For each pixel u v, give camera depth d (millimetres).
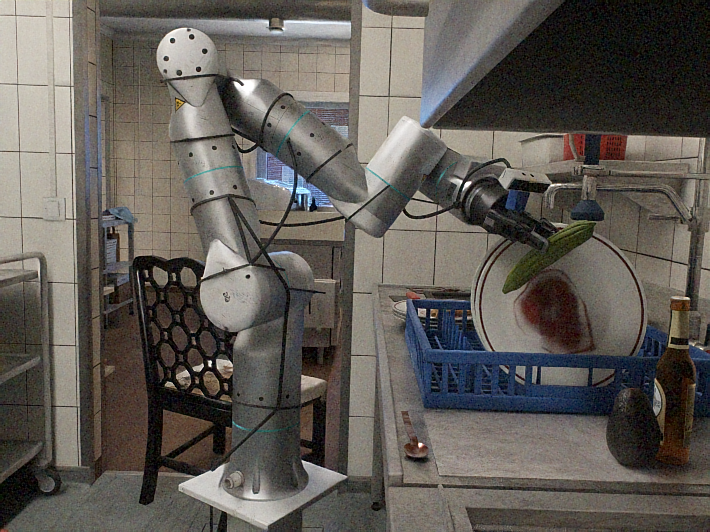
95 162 2480
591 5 696
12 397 2497
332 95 6829
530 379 1047
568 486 787
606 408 1051
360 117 2361
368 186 1093
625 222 1819
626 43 700
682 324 839
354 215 1097
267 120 1085
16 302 2452
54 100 2358
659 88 705
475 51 360
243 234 995
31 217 2415
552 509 733
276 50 6795
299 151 1089
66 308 2454
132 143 6921
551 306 1140
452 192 1084
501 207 1030
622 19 697
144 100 6866
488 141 2368
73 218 2414
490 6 320
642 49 701
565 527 731
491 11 316
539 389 1049
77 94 2357
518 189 995
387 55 2334
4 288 2446
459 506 728
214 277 1013
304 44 6775
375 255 2421
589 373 1093
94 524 2259
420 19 2318
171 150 6926
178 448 2600
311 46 6787
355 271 2429
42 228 2418
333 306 4192
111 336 5002
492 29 312
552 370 1118
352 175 1093
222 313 1013
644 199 1504
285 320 1059
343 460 2515
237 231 1019
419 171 1091
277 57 6803
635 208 1755
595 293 1144
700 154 1243
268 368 1078
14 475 2534
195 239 7039
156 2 4819
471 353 1042
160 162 6942
